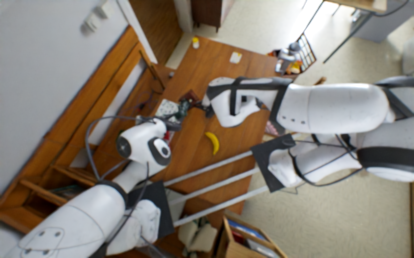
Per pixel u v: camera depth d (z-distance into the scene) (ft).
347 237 4.742
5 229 2.545
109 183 1.258
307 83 6.552
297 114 1.087
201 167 3.124
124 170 1.709
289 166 2.502
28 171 2.858
